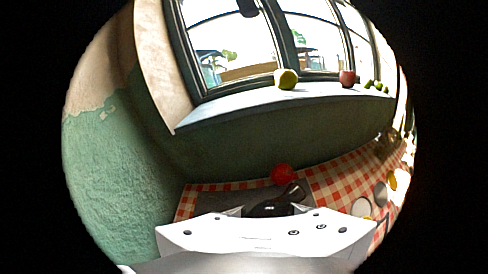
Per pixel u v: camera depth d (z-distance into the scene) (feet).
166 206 0.746
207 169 1.042
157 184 0.752
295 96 0.567
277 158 0.906
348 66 0.663
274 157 0.898
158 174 0.806
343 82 0.549
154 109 0.634
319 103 0.542
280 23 0.550
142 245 0.228
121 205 0.292
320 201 0.539
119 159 0.420
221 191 0.911
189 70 0.939
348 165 0.625
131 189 0.453
